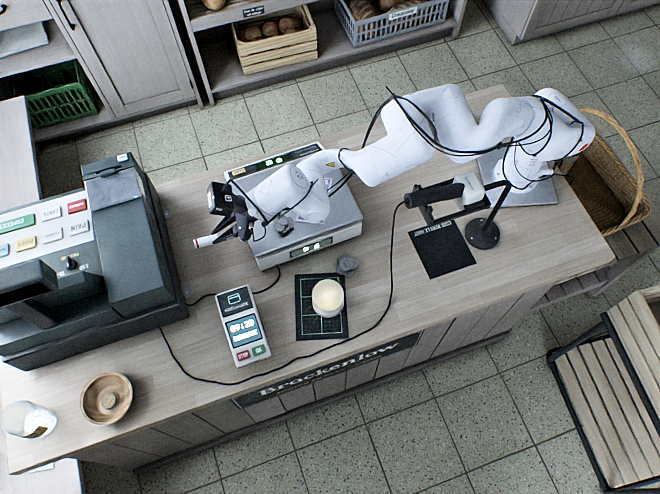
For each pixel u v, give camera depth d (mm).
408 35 2877
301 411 2077
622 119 2765
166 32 2327
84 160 2666
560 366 2103
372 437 2094
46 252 1241
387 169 1094
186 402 1255
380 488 2015
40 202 1335
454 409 2139
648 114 2779
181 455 1997
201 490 2014
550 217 1466
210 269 1402
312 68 2869
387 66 2928
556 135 1132
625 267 2042
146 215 1244
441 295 1369
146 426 1242
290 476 2034
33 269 975
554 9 2748
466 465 2049
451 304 1358
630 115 2776
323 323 1335
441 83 2874
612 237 1797
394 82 2878
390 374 2110
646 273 2391
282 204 1137
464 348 2155
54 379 1279
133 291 1162
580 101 2818
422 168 1537
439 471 2040
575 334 2271
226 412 1689
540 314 2310
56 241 1258
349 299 1365
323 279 1386
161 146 2701
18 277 969
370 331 1328
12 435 1224
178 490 2014
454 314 1349
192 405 1252
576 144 1176
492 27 3053
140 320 1254
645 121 2759
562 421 2118
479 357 2229
